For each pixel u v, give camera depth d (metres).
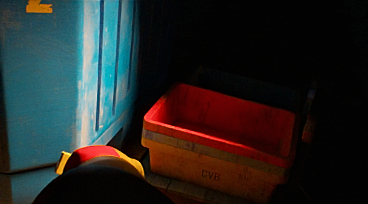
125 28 1.468
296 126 1.776
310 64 4.892
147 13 1.644
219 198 1.689
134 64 1.650
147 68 1.822
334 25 6.556
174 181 1.726
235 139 1.931
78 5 1.134
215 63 4.325
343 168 3.077
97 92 1.401
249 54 4.773
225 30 5.347
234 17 5.914
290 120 1.892
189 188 1.706
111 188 0.510
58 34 1.143
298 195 2.285
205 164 1.649
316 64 4.904
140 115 2.115
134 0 1.500
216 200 1.675
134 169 0.725
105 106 1.478
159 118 1.716
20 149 1.253
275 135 1.935
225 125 1.960
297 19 6.430
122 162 0.728
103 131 1.523
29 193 1.356
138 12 1.549
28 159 1.284
